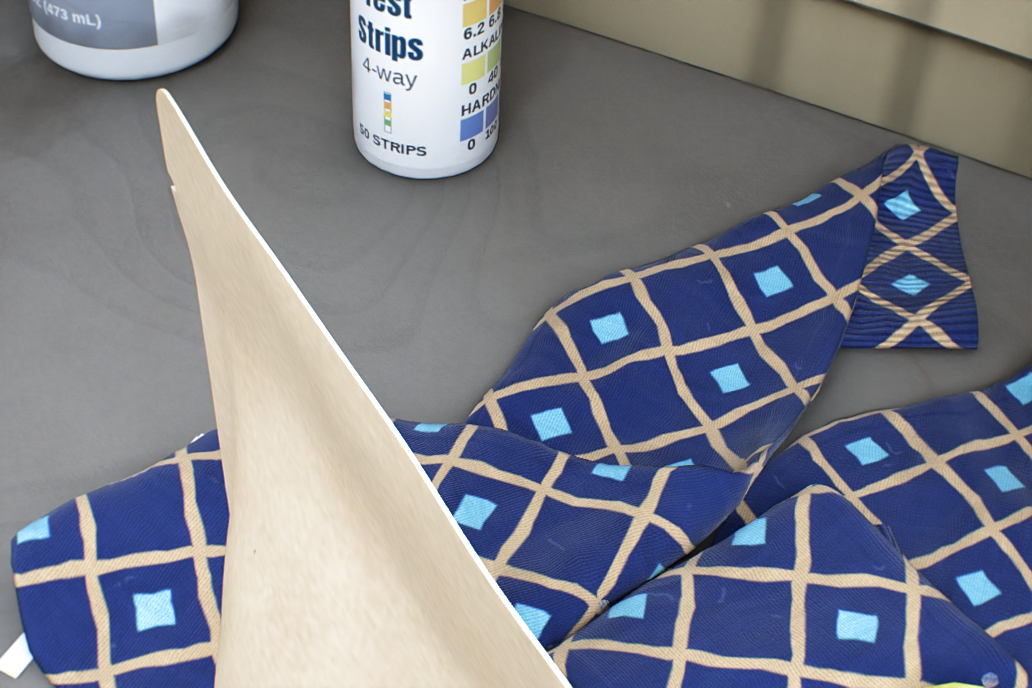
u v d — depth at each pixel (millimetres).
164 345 437
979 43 518
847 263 451
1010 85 534
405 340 442
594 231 478
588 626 361
